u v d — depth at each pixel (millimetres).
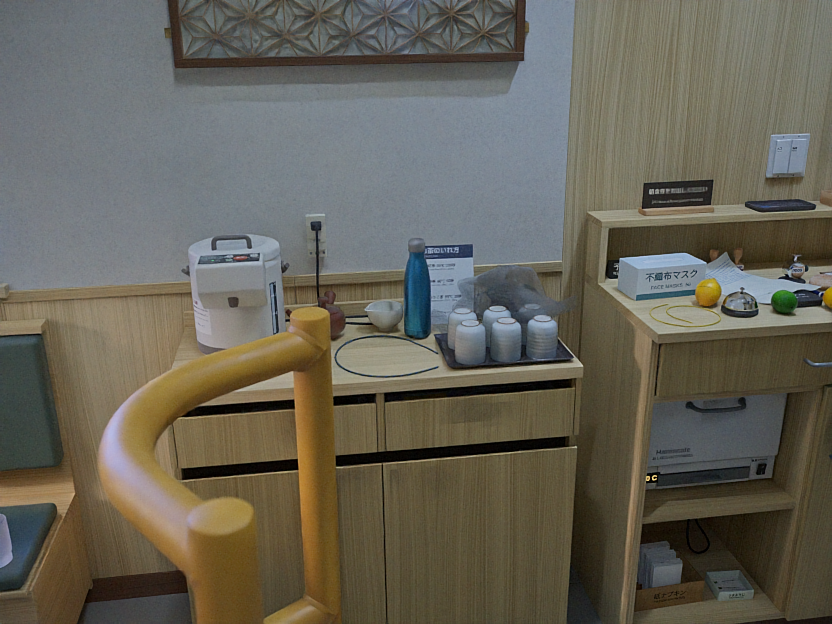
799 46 2179
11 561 1896
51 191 2026
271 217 2127
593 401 2272
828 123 2264
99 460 1184
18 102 1948
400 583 2019
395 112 2084
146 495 1061
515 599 2087
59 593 2091
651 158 2223
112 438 1201
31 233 2052
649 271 2022
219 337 1905
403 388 1839
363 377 1843
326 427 1679
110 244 2090
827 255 2369
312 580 1798
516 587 2075
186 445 1812
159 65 1966
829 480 2051
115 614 2373
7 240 2049
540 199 2217
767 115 2231
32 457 2159
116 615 2369
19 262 2071
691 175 2256
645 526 2580
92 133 1995
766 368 1914
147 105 1992
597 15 2076
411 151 2123
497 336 1894
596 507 2300
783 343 1898
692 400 2043
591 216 2200
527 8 2046
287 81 2021
